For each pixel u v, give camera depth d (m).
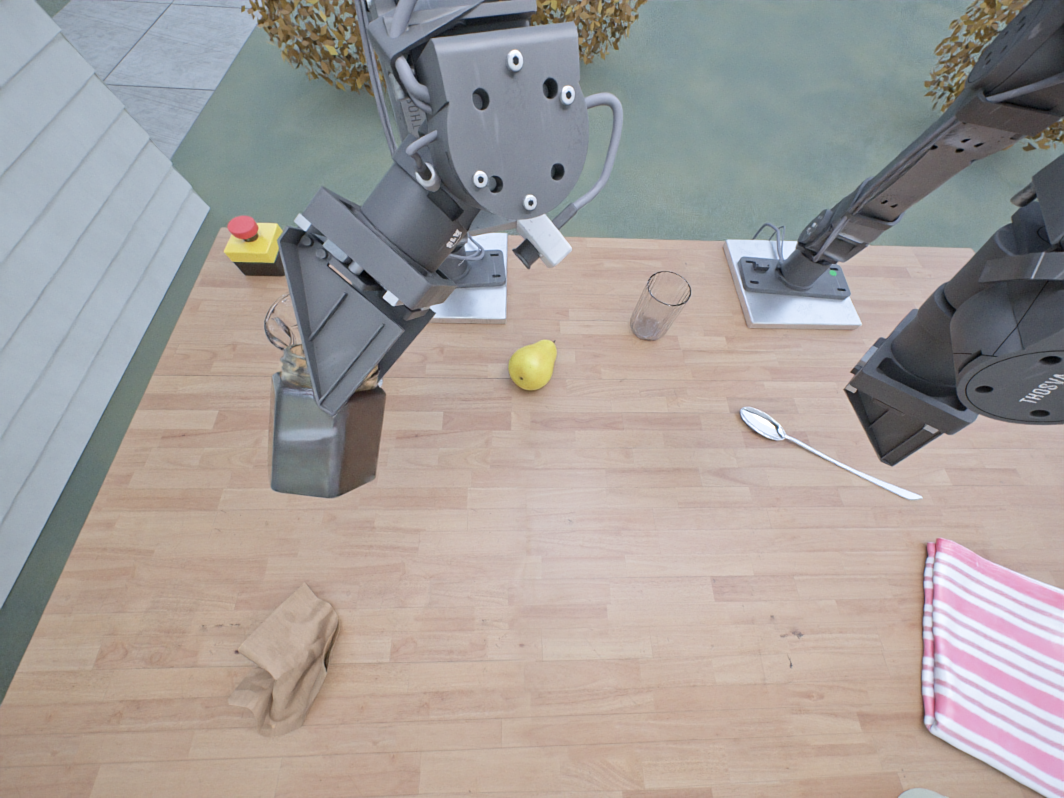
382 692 0.413
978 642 0.450
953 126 0.348
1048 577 0.496
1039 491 0.546
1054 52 0.288
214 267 0.649
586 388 0.583
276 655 0.381
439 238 0.226
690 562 0.484
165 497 0.488
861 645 0.453
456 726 0.404
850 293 0.654
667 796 0.388
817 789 0.396
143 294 1.558
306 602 0.431
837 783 0.398
